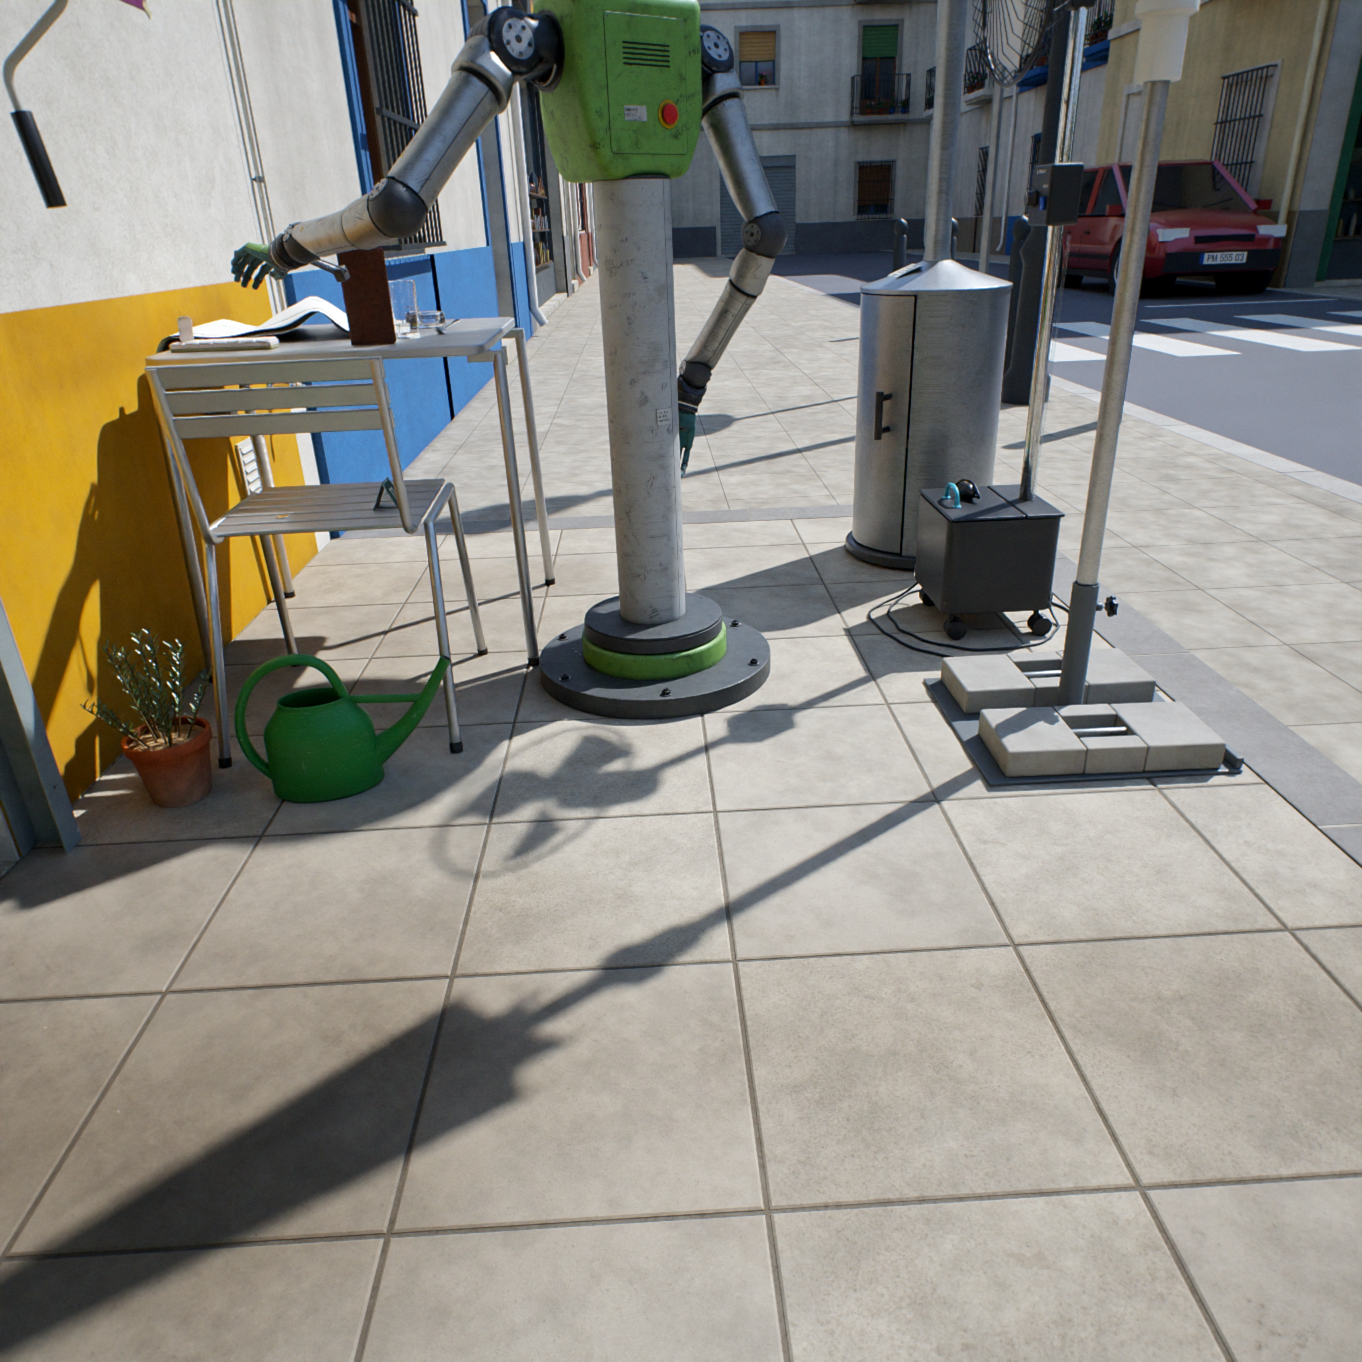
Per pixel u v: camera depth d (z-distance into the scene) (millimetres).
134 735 1800
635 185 1881
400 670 2419
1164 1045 1257
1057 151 2151
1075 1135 1139
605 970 1419
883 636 2512
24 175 1840
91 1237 1064
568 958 1445
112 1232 1068
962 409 2770
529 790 1881
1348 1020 1284
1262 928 1453
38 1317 986
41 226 1885
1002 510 2384
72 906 1599
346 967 1443
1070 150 2142
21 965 1471
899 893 1557
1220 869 1585
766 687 2260
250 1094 1235
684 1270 1008
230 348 2127
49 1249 1053
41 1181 1130
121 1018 1364
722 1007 1344
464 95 1703
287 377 1722
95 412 2038
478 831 1758
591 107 1781
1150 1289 974
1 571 1720
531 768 1957
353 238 1765
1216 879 1562
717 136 2002
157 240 2338
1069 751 1826
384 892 1605
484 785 1904
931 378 2733
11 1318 986
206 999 1392
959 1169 1104
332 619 2757
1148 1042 1262
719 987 1379
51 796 1697
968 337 2691
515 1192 1096
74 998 1407
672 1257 1021
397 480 1838
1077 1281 984
